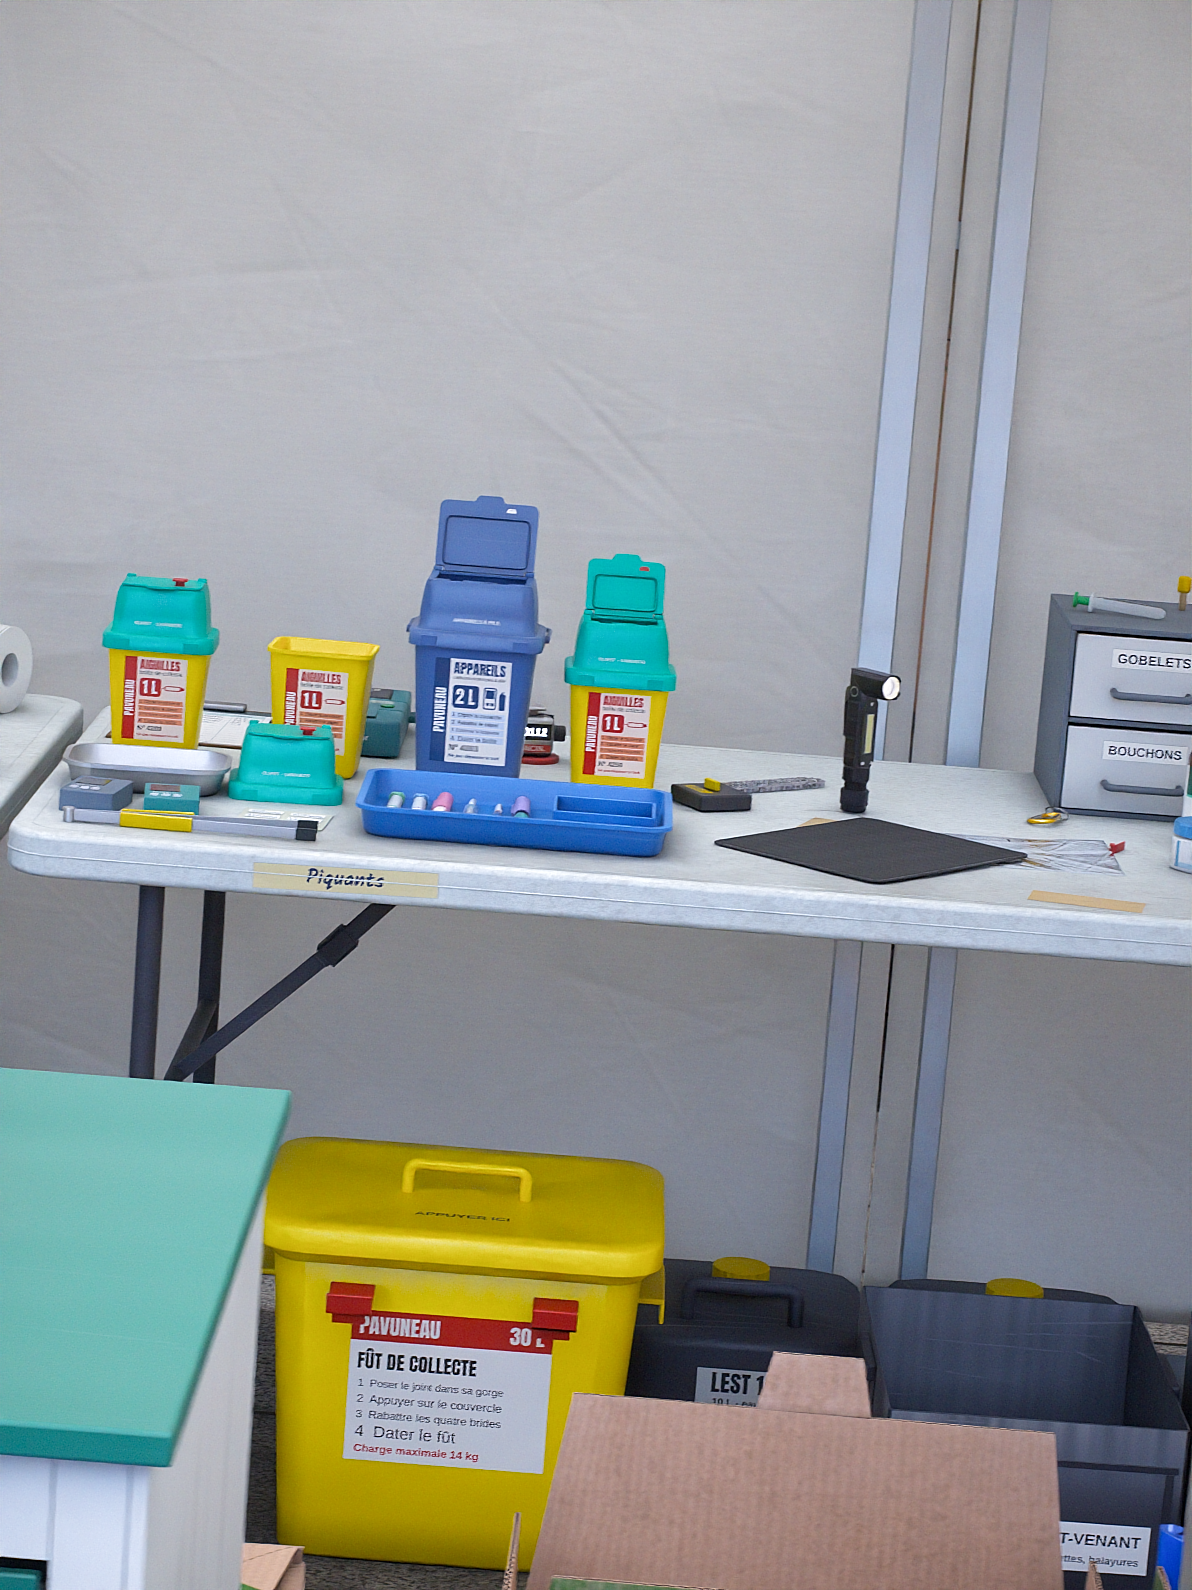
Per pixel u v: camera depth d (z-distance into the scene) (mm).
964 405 4673
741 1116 4855
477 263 4668
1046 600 4700
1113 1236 4833
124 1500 1289
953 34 4603
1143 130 4612
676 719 4766
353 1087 4846
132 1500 1289
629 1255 4012
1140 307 4646
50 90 4628
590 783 4256
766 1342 4494
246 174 4643
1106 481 4678
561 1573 2498
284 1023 4830
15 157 4643
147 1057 3974
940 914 3887
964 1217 4849
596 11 4597
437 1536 4105
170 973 4818
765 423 4700
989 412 4613
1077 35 4594
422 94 4633
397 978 4821
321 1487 4094
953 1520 2484
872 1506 2484
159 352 4680
